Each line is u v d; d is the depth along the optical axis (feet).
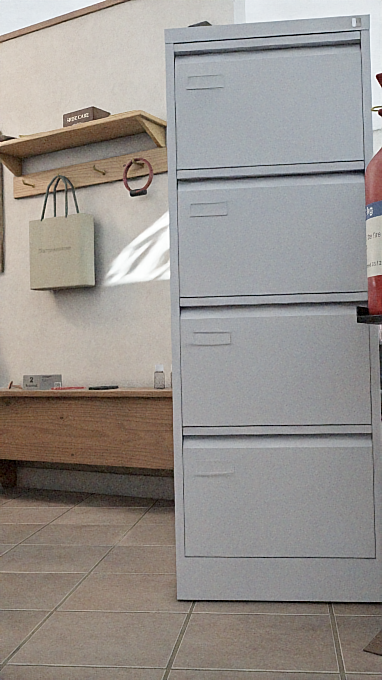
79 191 10.967
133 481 10.360
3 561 7.047
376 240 4.432
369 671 4.373
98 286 10.765
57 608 5.659
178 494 5.756
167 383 10.142
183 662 4.566
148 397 9.052
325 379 5.654
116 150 10.632
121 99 10.599
